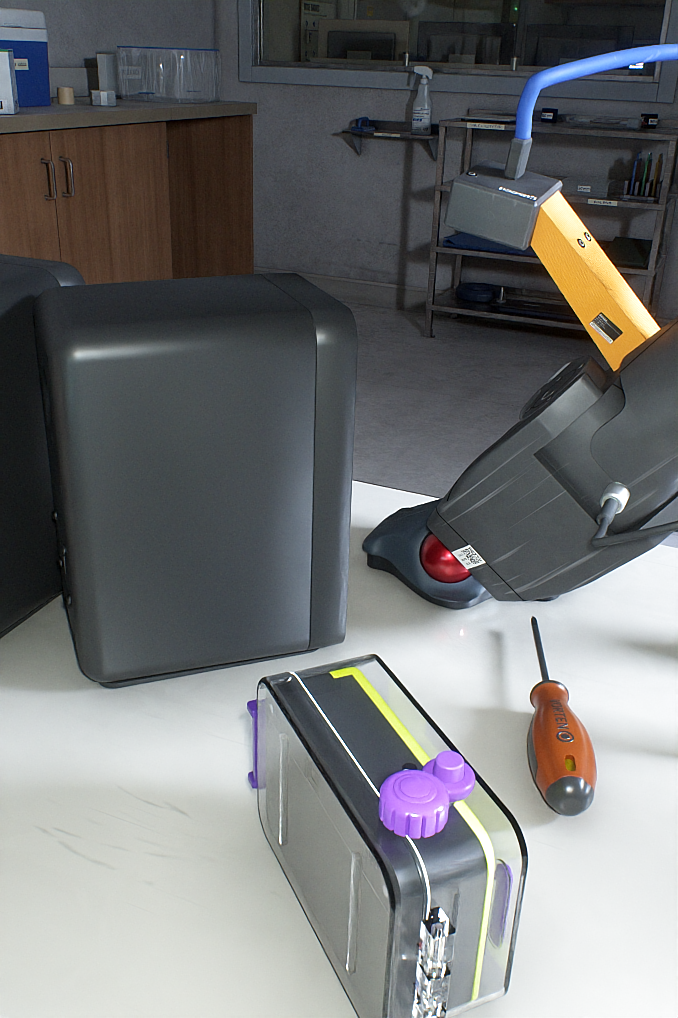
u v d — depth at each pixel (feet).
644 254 12.229
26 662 1.574
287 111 14.415
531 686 1.561
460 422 10.330
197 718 1.458
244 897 1.153
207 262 13.234
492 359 12.540
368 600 1.790
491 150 13.433
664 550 2.015
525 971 1.072
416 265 14.524
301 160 14.623
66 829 1.243
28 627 1.669
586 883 1.190
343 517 1.500
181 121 12.576
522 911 1.148
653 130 11.799
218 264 13.176
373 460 9.280
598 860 1.225
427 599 1.785
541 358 12.659
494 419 10.453
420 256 14.444
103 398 1.289
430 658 1.624
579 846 1.246
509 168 1.460
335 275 15.128
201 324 1.314
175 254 13.393
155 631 1.469
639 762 1.400
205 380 1.327
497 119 12.078
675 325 1.357
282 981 1.050
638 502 1.439
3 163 8.508
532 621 1.665
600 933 1.123
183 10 13.585
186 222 13.126
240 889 1.163
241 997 1.031
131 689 1.518
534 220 1.420
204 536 1.429
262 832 1.250
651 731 1.466
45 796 1.296
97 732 1.420
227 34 14.333
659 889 1.185
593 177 13.027
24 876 1.170
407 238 14.418
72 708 1.469
